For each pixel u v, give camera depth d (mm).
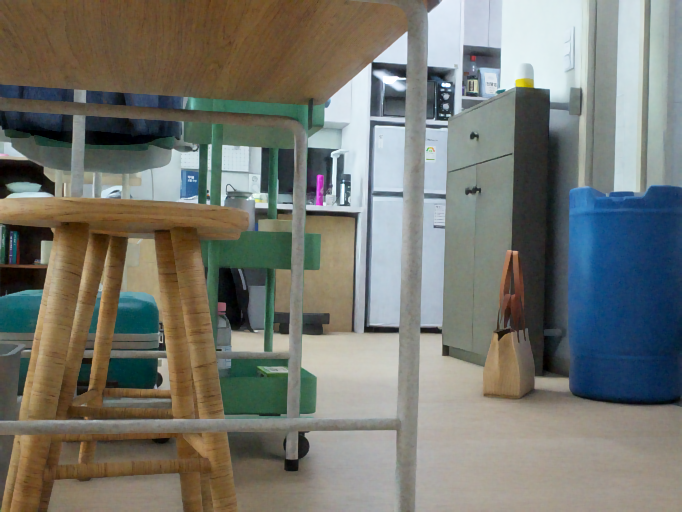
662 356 2683
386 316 5350
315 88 1586
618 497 1545
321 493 1515
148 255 4714
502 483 1624
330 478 1625
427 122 5430
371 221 5381
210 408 1005
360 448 1903
